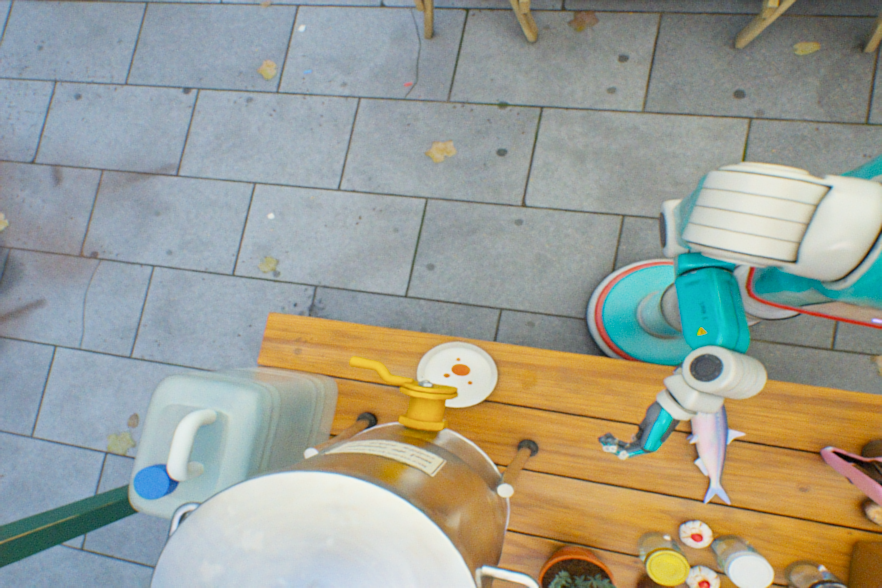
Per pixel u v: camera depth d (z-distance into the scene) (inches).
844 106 67.77
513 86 75.61
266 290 78.62
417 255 75.23
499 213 73.88
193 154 83.33
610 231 71.02
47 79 89.89
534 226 72.84
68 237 85.59
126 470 79.22
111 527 78.61
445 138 76.49
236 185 81.41
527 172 73.88
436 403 31.00
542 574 34.82
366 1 81.18
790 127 68.61
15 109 90.30
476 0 78.07
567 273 71.37
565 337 70.47
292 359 43.36
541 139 74.04
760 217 16.78
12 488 82.17
